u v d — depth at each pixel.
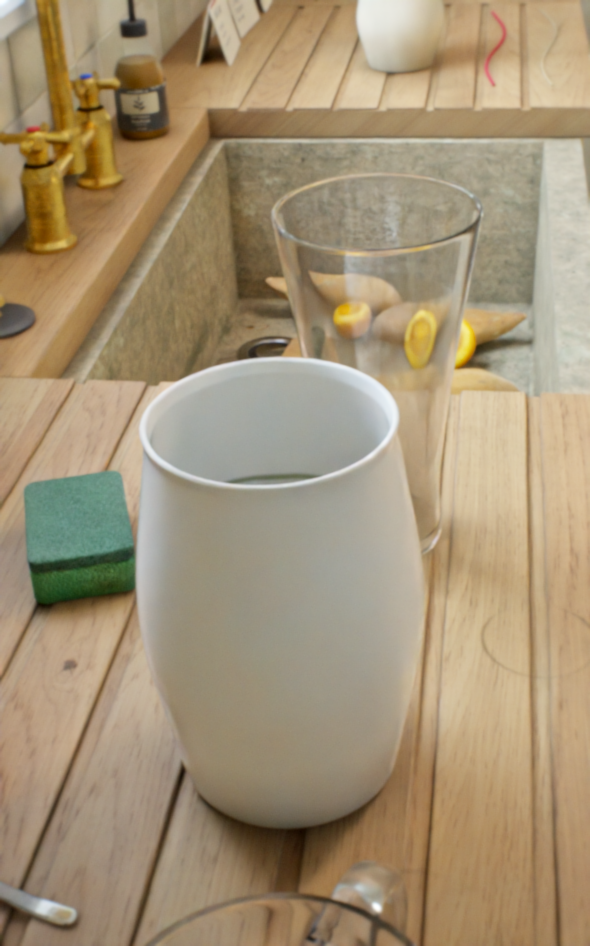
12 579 0.811
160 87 1.526
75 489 0.837
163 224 1.426
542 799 0.642
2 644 0.757
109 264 1.254
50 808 0.647
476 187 1.648
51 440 0.964
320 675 0.559
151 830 0.631
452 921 0.578
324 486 0.525
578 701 0.694
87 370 1.137
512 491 0.869
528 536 0.828
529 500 0.866
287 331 1.692
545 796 0.643
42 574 0.775
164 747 0.679
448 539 0.833
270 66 1.808
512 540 0.822
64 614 0.779
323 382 0.612
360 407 0.605
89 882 0.606
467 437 0.932
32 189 1.232
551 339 1.230
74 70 1.478
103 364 1.178
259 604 0.542
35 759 0.676
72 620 0.773
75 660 0.742
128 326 1.255
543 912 0.584
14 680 0.736
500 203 1.655
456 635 0.745
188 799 0.652
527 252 1.683
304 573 0.538
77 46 1.483
